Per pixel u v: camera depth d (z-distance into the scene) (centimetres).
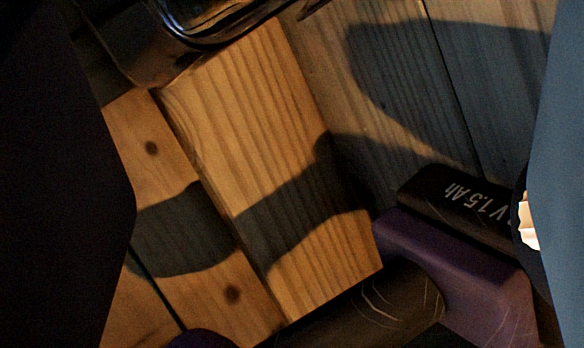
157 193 42.4
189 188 43.6
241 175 38.0
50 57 6.0
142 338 43.8
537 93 25.0
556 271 6.3
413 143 33.8
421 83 30.3
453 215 29.6
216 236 45.3
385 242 31.2
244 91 37.1
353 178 41.6
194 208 44.0
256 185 38.7
